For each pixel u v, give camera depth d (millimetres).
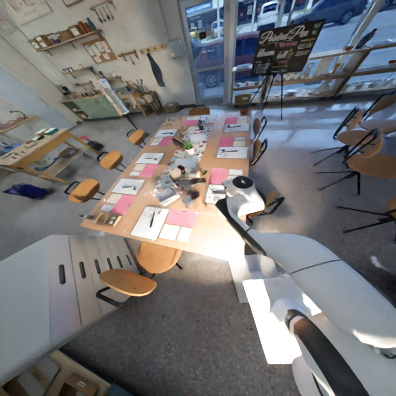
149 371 991
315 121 2547
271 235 304
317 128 2407
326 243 1295
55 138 2396
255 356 949
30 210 2386
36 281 777
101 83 2243
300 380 312
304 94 3052
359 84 2678
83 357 1099
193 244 853
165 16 2461
